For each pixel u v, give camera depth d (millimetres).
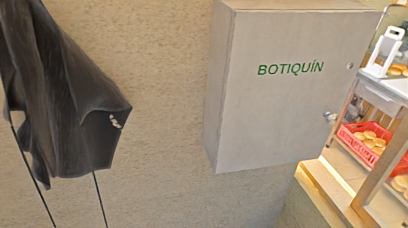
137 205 992
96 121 728
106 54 640
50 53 580
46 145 643
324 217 962
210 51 688
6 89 585
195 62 710
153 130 807
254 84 616
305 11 543
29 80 546
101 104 615
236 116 660
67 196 879
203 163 947
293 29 558
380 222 869
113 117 746
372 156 2274
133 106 742
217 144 711
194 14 636
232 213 1183
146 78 702
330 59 628
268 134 726
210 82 716
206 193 1052
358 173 2505
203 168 962
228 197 1105
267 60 587
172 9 617
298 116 714
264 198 1176
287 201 1203
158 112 774
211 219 1170
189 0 615
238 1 585
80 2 563
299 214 1118
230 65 571
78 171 712
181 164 923
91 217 968
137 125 782
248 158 763
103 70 661
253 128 698
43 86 588
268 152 770
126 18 604
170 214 1075
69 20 578
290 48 583
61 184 842
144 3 595
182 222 1128
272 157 788
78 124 673
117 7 586
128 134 793
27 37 513
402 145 760
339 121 2580
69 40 534
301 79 642
